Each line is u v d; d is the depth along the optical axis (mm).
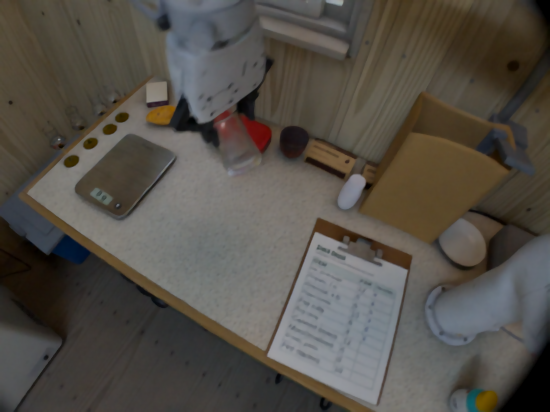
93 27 965
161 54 903
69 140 1628
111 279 1500
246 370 1285
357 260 640
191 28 227
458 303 499
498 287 411
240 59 286
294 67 703
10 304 1186
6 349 959
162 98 894
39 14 1065
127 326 1377
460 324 500
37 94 1335
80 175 760
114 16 874
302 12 623
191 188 742
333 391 506
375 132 723
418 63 547
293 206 718
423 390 501
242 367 1292
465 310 480
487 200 686
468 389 459
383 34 542
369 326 565
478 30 448
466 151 469
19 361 1045
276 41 674
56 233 1268
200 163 786
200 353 1321
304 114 797
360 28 555
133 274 621
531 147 533
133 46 940
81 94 1403
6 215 1310
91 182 727
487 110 536
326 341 550
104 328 1366
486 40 451
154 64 956
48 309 1401
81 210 703
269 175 768
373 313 578
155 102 890
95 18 924
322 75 680
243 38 250
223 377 1267
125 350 1317
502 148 464
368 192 720
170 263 636
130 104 909
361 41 575
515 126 513
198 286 610
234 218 698
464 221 678
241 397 1223
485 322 447
